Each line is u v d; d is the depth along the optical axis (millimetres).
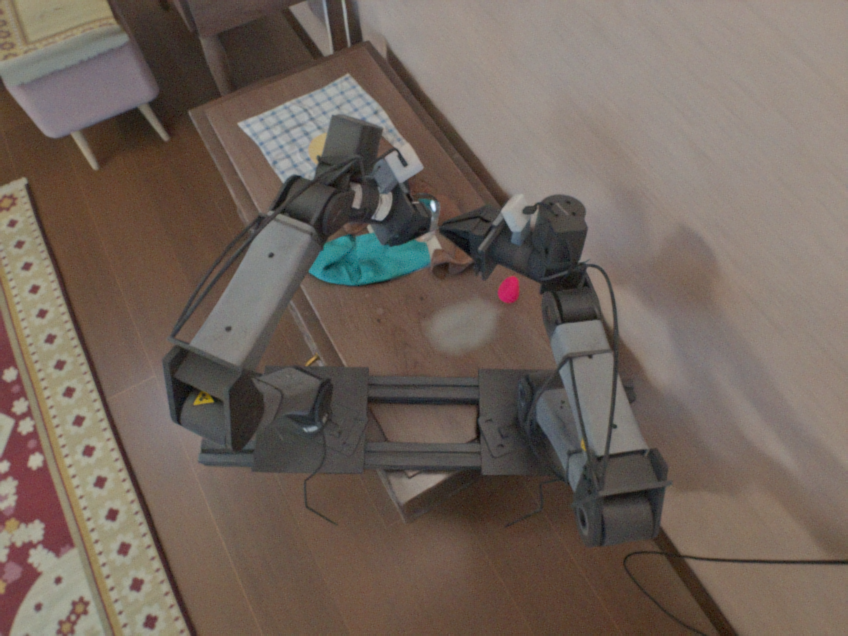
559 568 1409
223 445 592
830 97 555
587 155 960
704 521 1186
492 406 987
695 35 661
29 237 1799
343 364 1079
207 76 2125
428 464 949
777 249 701
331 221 625
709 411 990
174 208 1863
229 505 1464
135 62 1646
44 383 1591
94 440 1522
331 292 1131
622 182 912
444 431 1014
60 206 1863
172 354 548
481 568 1408
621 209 947
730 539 1124
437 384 1010
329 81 1381
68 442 1519
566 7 833
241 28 2242
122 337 1663
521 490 1490
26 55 1473
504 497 1482
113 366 1624
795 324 730
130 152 1964
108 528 1426
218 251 1794
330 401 904
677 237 856
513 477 1505
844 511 803
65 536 1419
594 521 597
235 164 1268
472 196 1237
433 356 1076
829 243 632
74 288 1731
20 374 1603
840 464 769
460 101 1284
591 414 626
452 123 1377
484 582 1394
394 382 1010
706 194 764
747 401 886
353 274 1137
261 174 1256
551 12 868
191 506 1462
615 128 865
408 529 1445
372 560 1413
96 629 1330
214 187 1902
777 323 757
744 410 903
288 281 590
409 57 1417
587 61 849
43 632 1324
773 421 853
